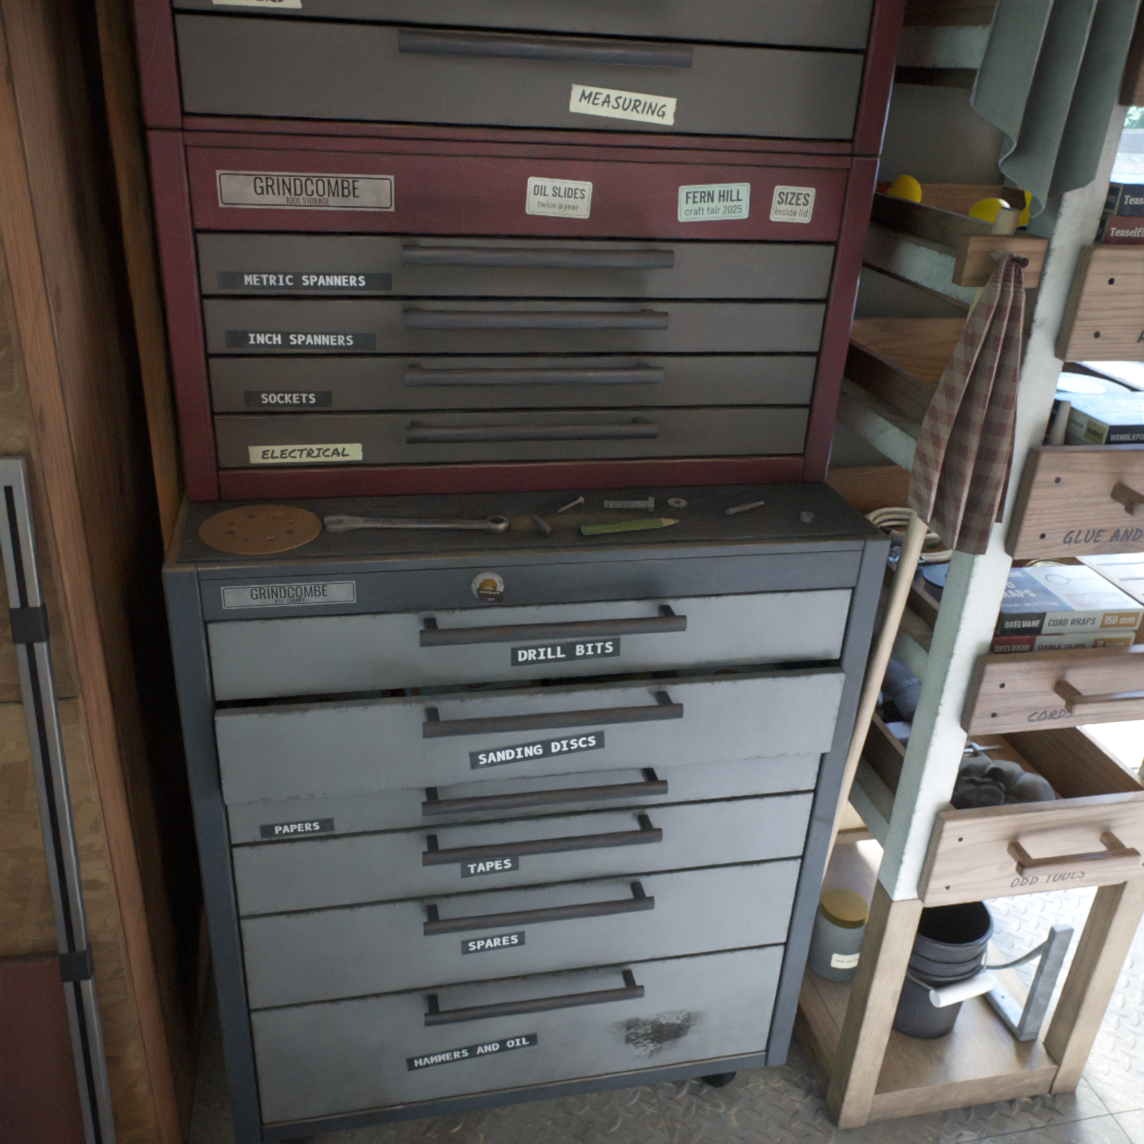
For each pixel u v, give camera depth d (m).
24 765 0.912
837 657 1.102
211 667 0.962
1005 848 1.199
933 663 1.120
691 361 1.075
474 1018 1.174
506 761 1.050
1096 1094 1.475
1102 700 1.070
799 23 0.954
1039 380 0.963
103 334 1.063
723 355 1.083
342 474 1.050
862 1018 1.316
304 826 1.057
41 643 0.827
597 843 1.099
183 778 1.435
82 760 0.921
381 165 0.934
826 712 1.108
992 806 1.284
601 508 1.072
